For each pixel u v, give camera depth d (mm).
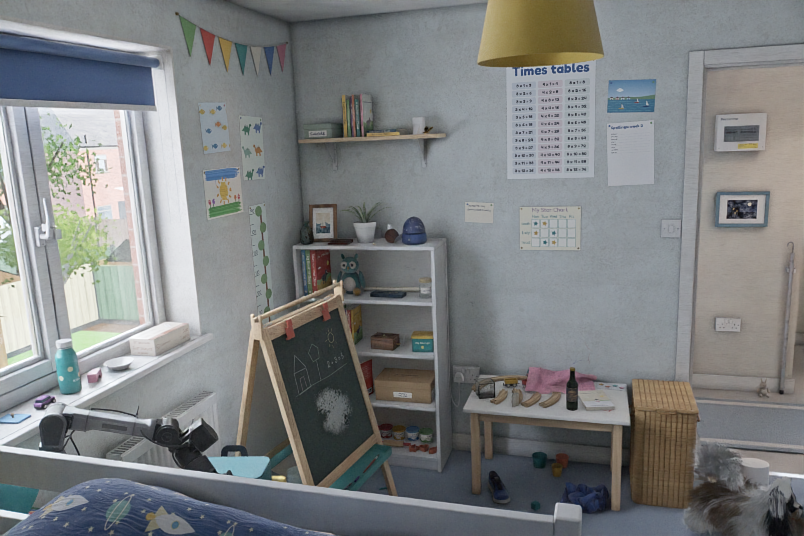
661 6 2951
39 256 2150
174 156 2613
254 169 3148
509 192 3320
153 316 2739
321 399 2562
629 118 3086
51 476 1281
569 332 3376
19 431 1878
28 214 2107
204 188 2754
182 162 2609
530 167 3263
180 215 2661
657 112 3045
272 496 1135
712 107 4042
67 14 2032
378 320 3651
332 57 3444
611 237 3220
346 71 3437
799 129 3929
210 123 2787
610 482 3269
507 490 3238
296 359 2474
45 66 2030
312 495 1110
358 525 1095
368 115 3375
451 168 3381
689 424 2924
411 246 3237
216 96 2829
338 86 3466
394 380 3470
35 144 2120
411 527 1066
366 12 3283
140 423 1711
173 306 2763
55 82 2069
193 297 2724
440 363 3373
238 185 3012
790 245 4071
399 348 3463
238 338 3040
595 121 3132
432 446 3564
